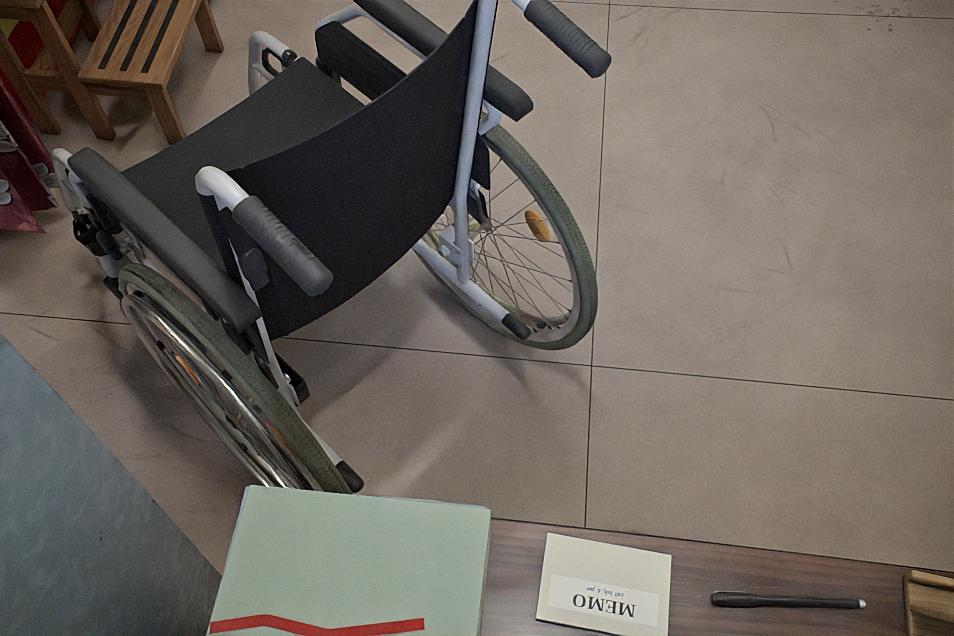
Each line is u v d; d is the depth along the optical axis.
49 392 0.686
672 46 2.395
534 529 0.893
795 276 1.975
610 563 0.866
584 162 2.172
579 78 2.334
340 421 1.791
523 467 1.731
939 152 2.169
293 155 1.007
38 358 1.882
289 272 0.872
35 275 2.000
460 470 1.729
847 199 2.094
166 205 1.454
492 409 1.802
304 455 1.209
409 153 1.203
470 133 1.334
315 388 1.834
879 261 1.995
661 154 2.182
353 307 1.944
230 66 2.371
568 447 1.754
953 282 1.961
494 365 1.859
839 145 2.188
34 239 2.056
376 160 1.142
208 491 1.713
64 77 2.061
